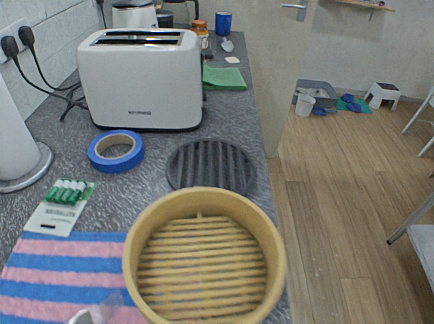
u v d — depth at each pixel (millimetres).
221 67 861
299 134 2145
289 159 1903
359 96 2768
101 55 444
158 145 542
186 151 534
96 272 334
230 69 823
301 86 2704
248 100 706
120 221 401
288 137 2104
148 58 451
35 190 433
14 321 272
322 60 2517
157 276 338
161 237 363
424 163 1980
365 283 1235
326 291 1203
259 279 330
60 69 720
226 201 375
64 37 718
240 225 390
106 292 316
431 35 2218
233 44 1047
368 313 1124
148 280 316
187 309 310
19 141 410
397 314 1115
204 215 409
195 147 539
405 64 2480
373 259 1336
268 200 451
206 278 325
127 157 474
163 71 468
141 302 246
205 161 515
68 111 621
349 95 2680
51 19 640
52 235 367
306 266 1297
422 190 1747
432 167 1950
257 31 1258
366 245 1400
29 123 578
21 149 418
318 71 2606
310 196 1649
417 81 2610
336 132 2205
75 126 576
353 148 2054
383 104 2683
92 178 463
